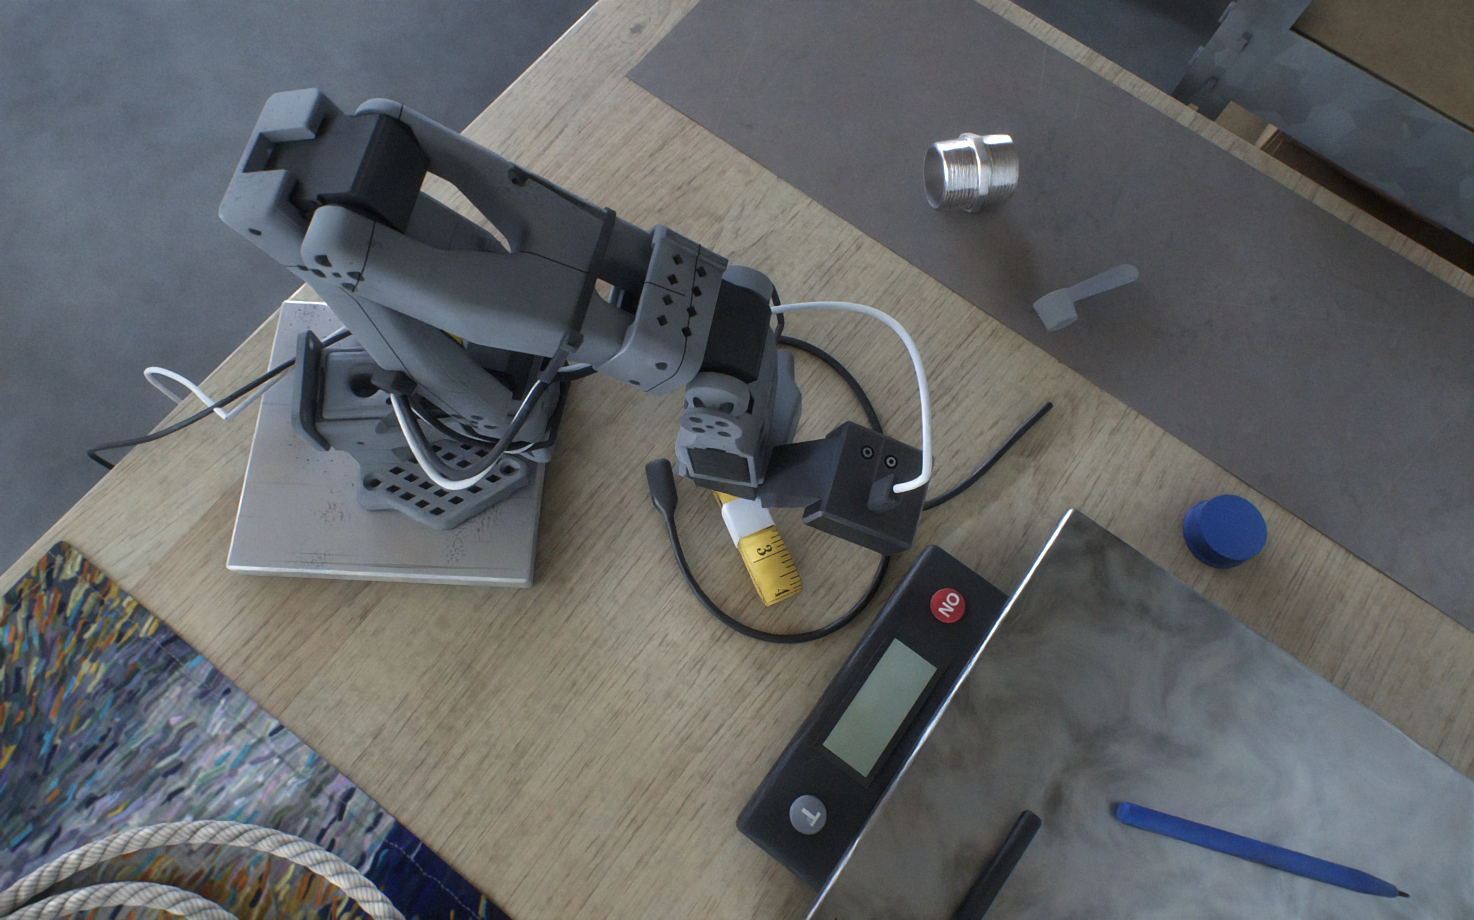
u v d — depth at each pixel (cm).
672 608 51.4
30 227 156.1
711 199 59.8
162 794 47.0
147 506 51.7
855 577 52.5
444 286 29.5
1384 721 48.1
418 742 48.5
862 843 44.9
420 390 37.3
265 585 50.6
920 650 48.7
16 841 46.0
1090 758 46.7
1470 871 46.0
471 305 29.9
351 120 29.6
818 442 39.0
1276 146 97.5
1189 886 45.1
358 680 49.3
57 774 47.0
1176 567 53.7
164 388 56.5
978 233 59.9
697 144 61.1
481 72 170.6
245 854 46.4
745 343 34.7
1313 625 53.0
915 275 58.8
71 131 162.3
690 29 63.9
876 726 47.3
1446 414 57.6
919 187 60.8
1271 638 52.7
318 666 49.5
